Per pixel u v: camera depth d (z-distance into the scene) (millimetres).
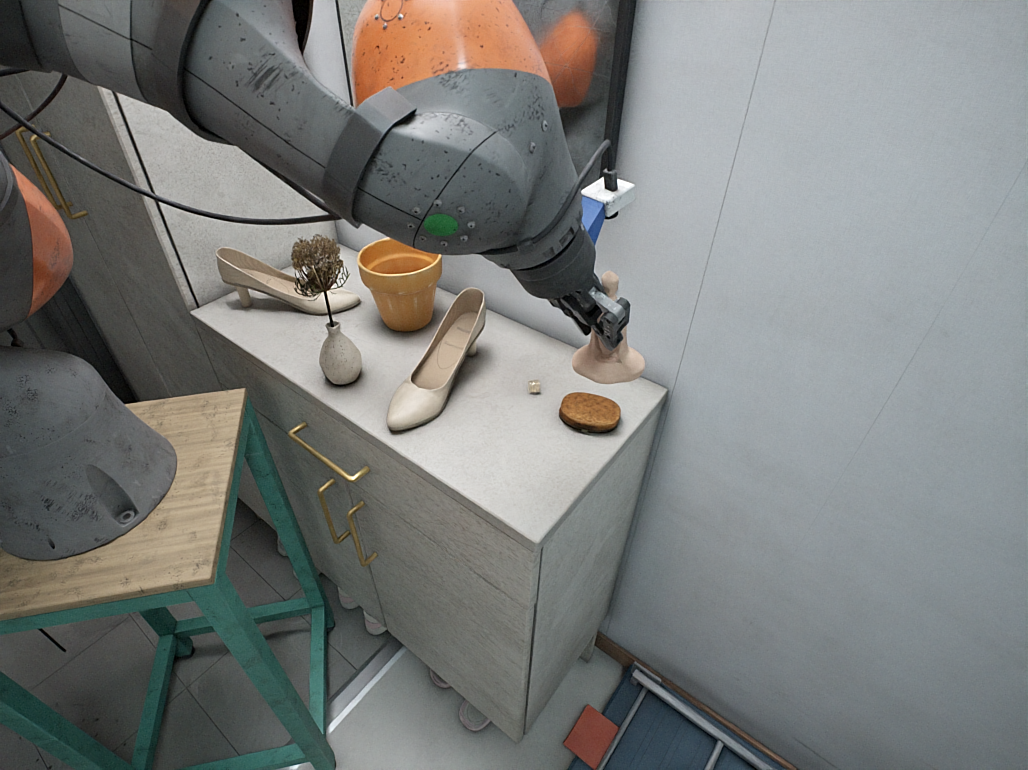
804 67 557
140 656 1425
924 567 757
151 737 1163
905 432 681
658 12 615
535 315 984
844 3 511
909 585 786
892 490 730
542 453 772
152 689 1237
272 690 919
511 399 857
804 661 1003
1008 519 654
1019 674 745
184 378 1321
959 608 754
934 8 474
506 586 783
